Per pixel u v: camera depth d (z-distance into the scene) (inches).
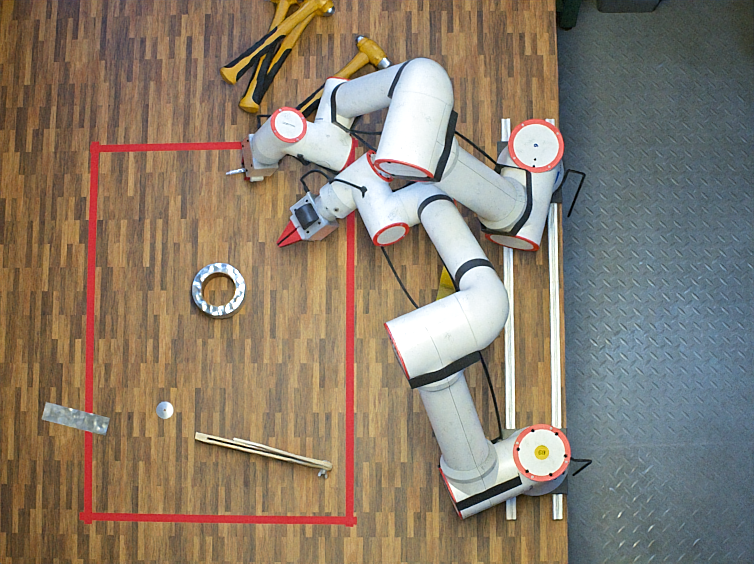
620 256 174.88
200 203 141.43
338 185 131.64
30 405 138.37
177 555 135.85
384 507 136.37
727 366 172.50
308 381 138.42
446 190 124.49
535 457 127.59
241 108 142.96
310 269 140.20
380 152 118.88
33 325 139.66
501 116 142.47
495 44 143.71
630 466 170.71
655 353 172.88
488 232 131.94
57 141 142.69
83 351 139.18
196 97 143.22
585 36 179.54
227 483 136.92
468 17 144.22
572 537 169.43
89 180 141.98
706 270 174.46
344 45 143.90
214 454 137.39
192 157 142.21
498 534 135.80
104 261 140.61
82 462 137.40
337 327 139.24
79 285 140.25
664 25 179.67
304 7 141.19
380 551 135.69
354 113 131.39
